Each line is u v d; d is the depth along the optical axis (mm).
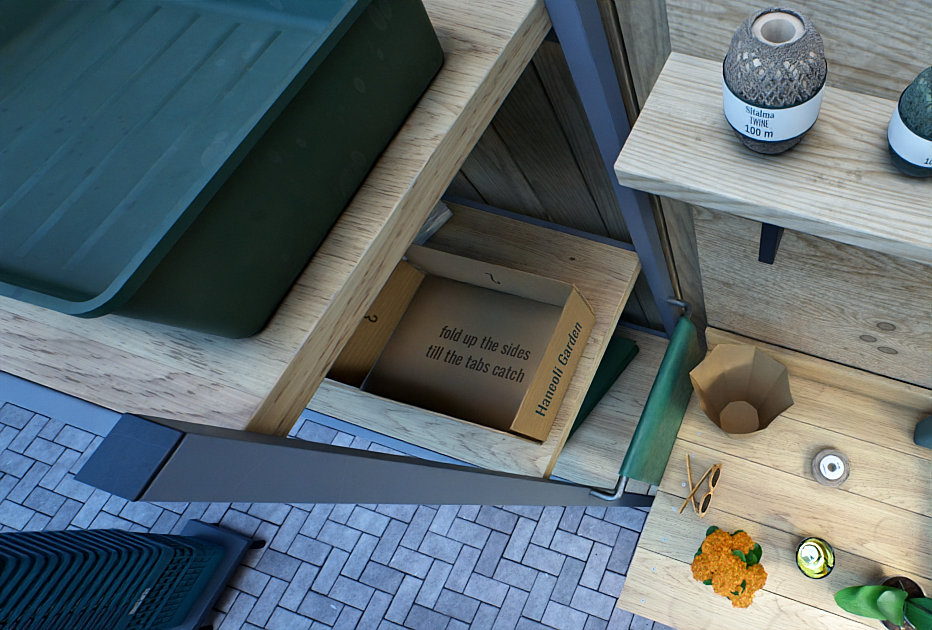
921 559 824
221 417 209
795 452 890
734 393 881
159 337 223
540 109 475
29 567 1129
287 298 230
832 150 314
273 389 215
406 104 264
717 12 311
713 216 534
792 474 877
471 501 358
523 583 1641
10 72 280
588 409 900
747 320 791
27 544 1175
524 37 306
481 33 295
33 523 1711
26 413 1854
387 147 263
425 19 259
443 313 606
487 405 563
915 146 272
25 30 286
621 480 647
